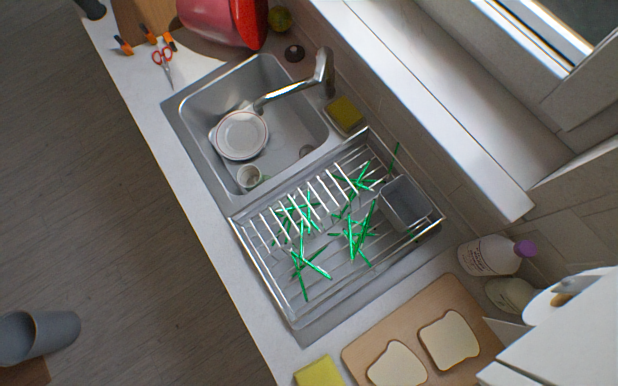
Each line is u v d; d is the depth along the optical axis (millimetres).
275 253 799
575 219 475
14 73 2263
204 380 1567
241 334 1611
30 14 2416
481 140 581
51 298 1764
